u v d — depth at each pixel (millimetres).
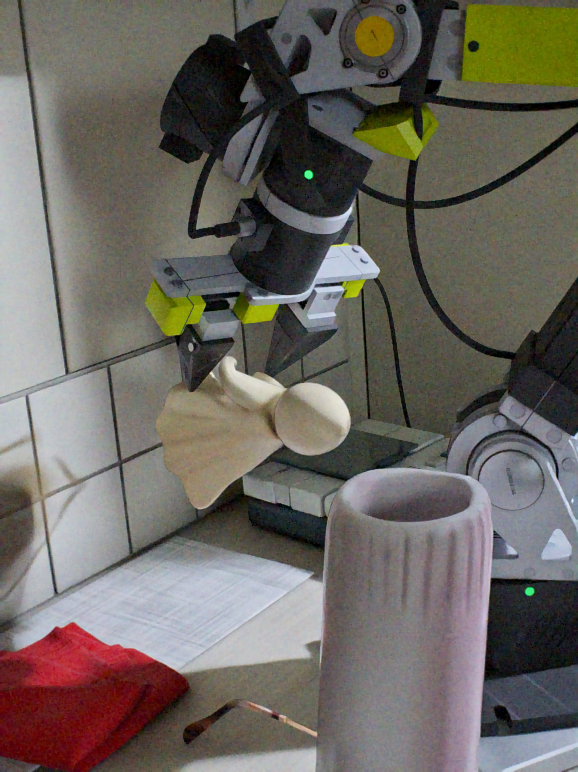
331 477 921
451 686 454
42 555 837
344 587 451
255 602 821
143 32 868
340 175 624
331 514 456
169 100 628
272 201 643
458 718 461
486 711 628
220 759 643
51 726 646
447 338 1108
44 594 843
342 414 665
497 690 648
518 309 1051
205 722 649
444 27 582
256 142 625
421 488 487
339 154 605
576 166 978
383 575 439
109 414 876
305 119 602
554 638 663
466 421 652
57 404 832
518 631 660
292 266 664
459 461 653
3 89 769
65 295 837
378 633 447
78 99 824
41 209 809
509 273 1047
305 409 668
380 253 1129
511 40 574
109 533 891
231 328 683
